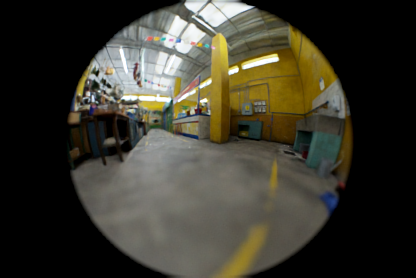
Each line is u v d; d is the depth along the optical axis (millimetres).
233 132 3759
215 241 164
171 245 120
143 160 871
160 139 2482
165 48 1966
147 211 255
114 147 1208
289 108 1730
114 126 569
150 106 6309
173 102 4291
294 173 546
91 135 429
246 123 2738
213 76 1729
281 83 1668
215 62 1555
